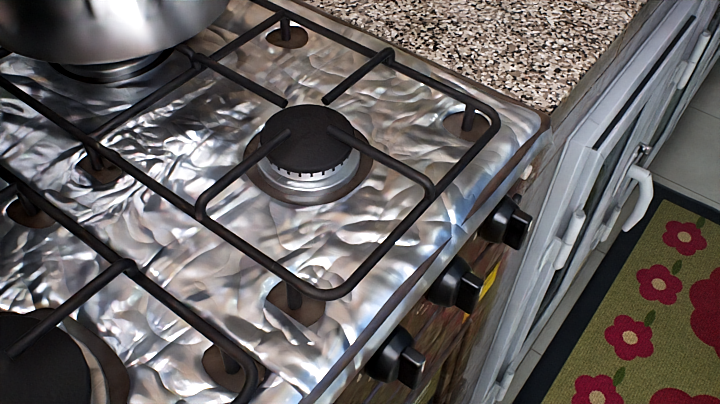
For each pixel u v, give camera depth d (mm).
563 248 747
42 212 392
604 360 1331
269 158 400
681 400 1278
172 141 433
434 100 469
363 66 431
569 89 517
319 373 327
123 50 417
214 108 456
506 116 458
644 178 973
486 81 519
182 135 437
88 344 335
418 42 551
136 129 440
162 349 333
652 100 865
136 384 320
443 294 425
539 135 455
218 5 453
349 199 404
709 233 1560
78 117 446
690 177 1688
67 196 399
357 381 392
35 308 347
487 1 597
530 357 1334
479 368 928
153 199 399
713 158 1737
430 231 386
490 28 568
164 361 329
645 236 1549
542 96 509
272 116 422
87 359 323
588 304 1418
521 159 442
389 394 480
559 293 1211
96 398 310
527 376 1306
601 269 1481
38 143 428
